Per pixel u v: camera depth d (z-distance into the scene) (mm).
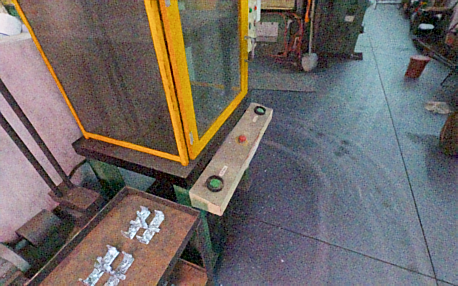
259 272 1274
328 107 2734
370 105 2731
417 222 1479
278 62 4126
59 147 987
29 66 827
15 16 7247
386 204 1600
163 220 752
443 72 3447
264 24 4174
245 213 1588
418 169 1857
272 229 1482
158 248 676
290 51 4420
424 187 1706
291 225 1499
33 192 928
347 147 2118
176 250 634
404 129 2310
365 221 1500
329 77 3472
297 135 2303
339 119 2510
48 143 942
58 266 645
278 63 4082
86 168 1131
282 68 3856
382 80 3302
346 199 1648
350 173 1852
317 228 1474
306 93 3063
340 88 3144
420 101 2760
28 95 843
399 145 2113
